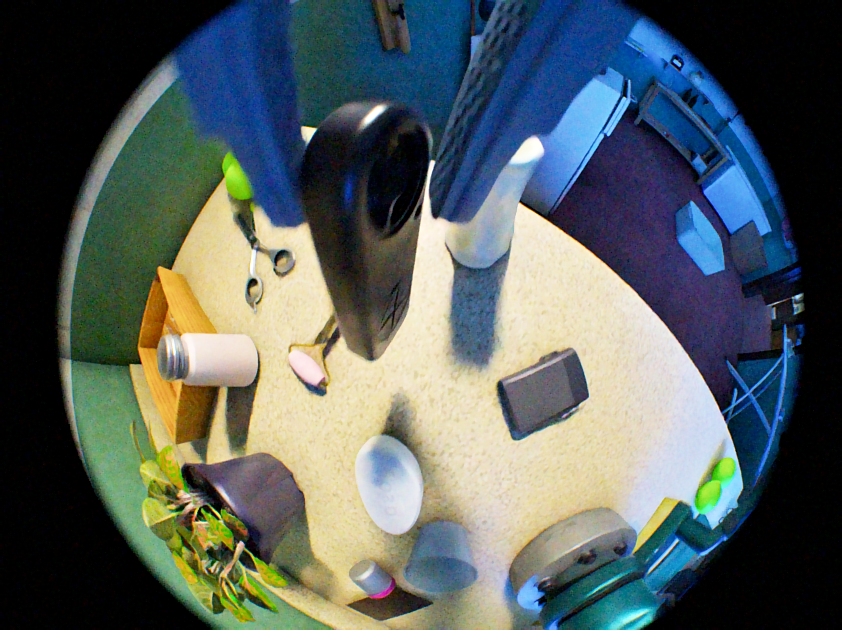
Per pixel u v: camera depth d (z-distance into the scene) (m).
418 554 0.160
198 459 0.192
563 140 0.622
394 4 0.150
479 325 0.189
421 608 0.135
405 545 0.163
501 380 0.170
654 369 0.166
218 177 0.254
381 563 0.160
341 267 0.052
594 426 0.167
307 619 0.088
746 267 0.699
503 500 0.165
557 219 1.125
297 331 0.201
